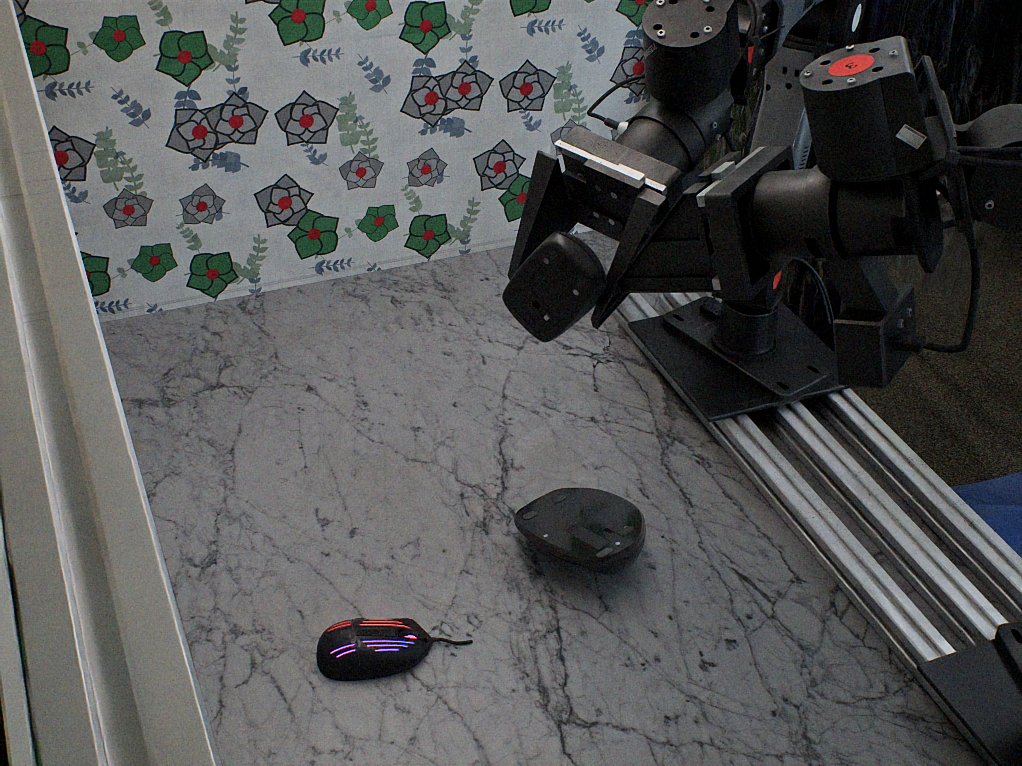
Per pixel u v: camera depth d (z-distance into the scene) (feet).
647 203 3.017
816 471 4.274
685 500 4.190
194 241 4.876
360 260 5.206
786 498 4.072
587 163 3.107
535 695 3.534
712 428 4.446
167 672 1.058
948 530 4.046
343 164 4.933
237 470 4.252
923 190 2.549
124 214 4.707
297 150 4.827
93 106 4.439
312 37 4.600
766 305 4.363
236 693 3.512
